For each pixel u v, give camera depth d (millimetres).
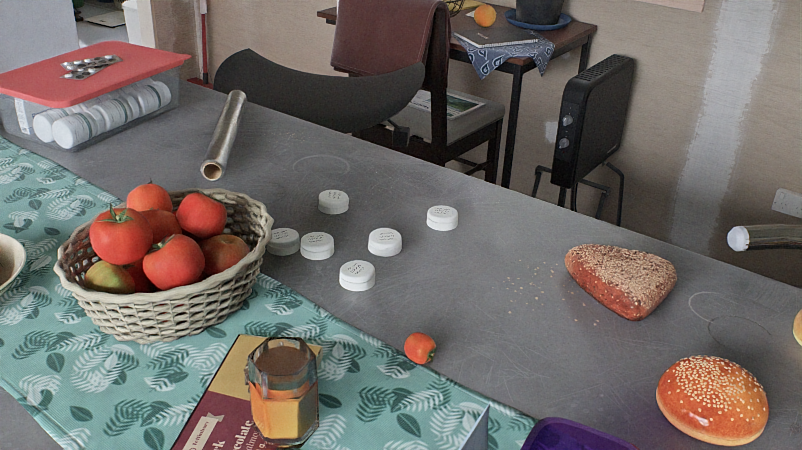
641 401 723
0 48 2458
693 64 2493
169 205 846
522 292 878
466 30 2441
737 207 2587
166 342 775
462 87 3088
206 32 3916
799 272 2540
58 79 1198
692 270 931
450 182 1121
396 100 1729
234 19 3750
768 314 854
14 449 642
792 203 2437
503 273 912
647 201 2785
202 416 669
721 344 804
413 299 859
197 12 3898
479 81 3028
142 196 827
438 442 668
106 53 1321
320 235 941
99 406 691
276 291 862
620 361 774
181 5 3829
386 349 778
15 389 705
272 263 914
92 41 4770
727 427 659
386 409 702
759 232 973
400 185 1107
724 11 2369
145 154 1172
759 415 666
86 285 743
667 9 2475
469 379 744
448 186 1110
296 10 3476
